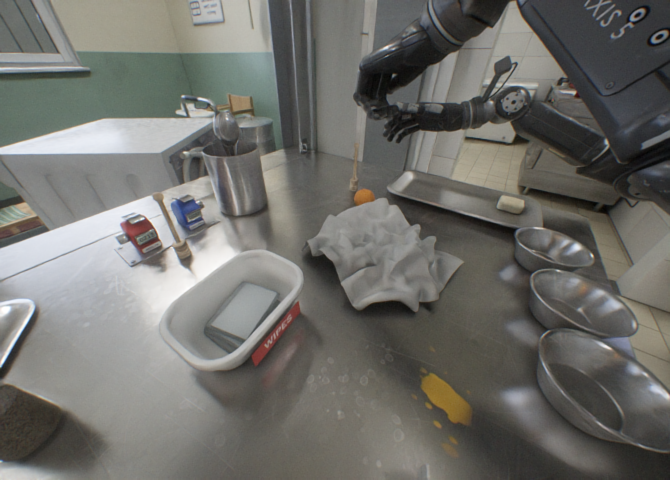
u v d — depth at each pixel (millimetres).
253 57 2164
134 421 202
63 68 2072
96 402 213
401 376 232
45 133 2140
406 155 1673
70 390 221
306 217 463
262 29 1973
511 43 3775
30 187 907
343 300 304
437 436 195
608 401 213
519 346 257
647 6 129
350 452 187
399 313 289
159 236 406
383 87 361
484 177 2820
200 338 256
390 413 208
